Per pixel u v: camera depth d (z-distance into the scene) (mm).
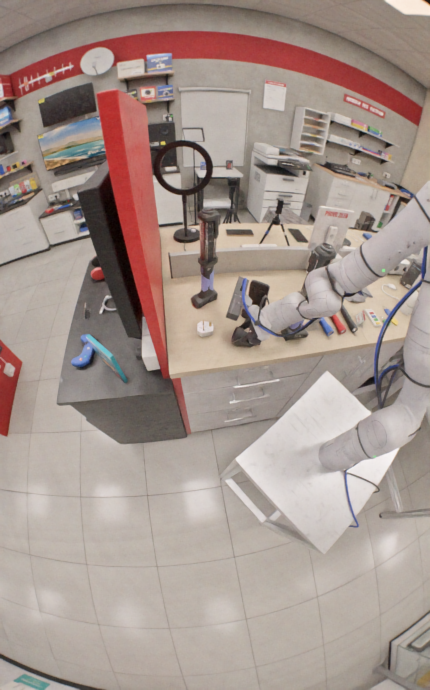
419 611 477
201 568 982
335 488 555
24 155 1886
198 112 2013
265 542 1063
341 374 1011
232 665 541
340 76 1403
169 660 568
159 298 687
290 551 1015
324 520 505
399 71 948
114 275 477
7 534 949
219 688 400
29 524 1031
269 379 892
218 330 779
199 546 1062
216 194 3077
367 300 883
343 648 493
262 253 890
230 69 1518
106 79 1414
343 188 2521
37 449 1341
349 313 833
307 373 915
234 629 726
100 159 2289
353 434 455
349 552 954
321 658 479
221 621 766
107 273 469
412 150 2137
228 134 2306
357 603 713
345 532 1038
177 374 695
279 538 1070
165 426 1112
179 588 903
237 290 571
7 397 1467
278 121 2153
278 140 2399
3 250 2483
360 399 1559
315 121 2093
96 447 1387
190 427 1264
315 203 2997
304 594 833
